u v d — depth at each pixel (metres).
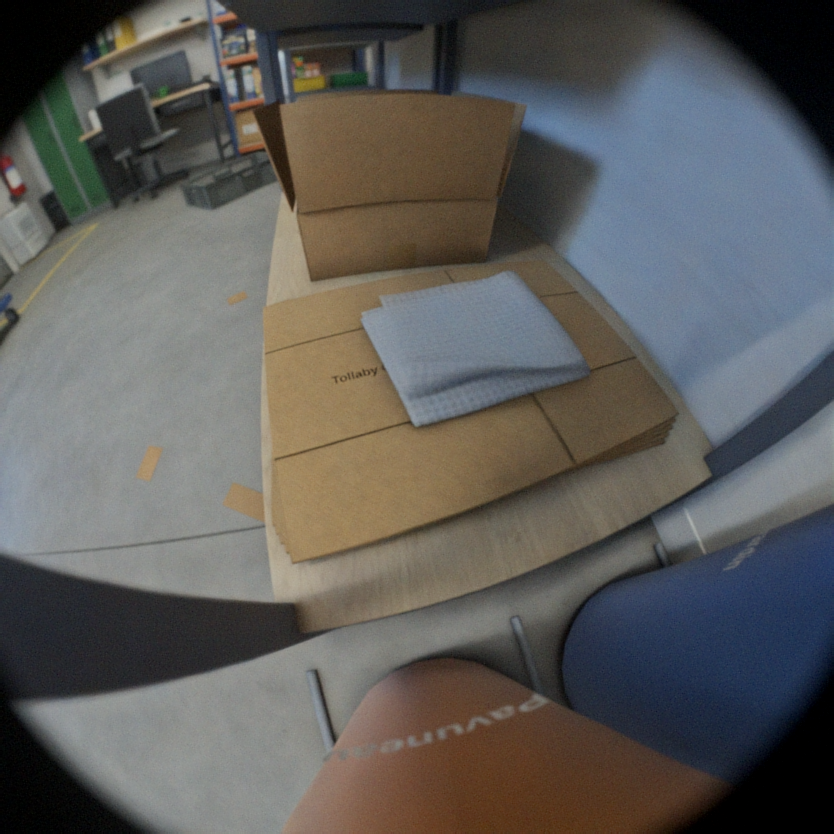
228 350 0.724
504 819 0.052
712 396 0.358
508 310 0.427
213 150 2.128
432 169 0.385
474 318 0.414
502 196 0.773
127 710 0.283
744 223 0.232
